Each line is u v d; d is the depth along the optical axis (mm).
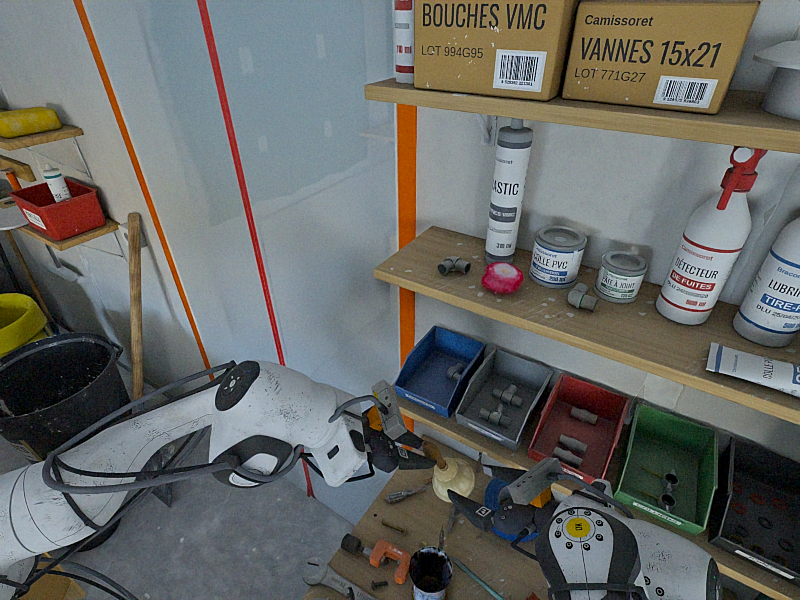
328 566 949
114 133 1364
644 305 647
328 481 574
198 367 1950
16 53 1454
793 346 570
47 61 1371
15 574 584
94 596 1628
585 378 856
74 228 1548
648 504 681
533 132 684
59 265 2163
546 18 439
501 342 927
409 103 555
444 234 841
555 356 869
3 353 1937
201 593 1634
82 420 1773
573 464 762
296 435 568
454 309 954
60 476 537
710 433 755
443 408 844
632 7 416
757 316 560
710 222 533
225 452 552
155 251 1614
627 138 619
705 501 677
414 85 547
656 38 417
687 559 470
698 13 392
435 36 504
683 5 395
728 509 708
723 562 647
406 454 680
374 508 1063
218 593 1633
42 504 519
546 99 475
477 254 776
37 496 522
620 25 427
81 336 2021
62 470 545
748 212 526
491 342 942
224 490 1972
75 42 1238
